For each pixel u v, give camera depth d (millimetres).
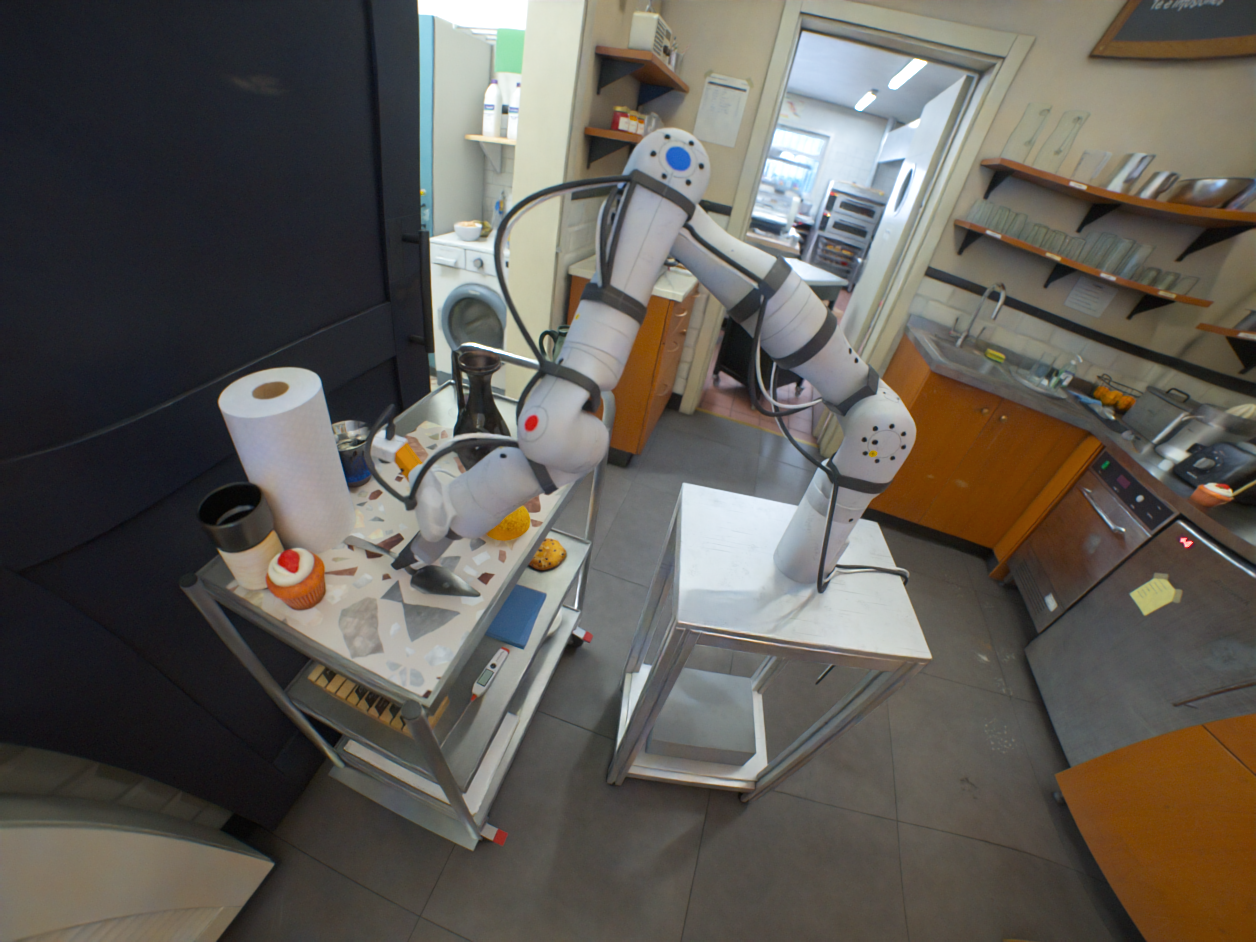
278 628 492
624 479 2234
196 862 597
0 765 482
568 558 1133
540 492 510
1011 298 1967
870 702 763
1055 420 1718
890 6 1505
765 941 897
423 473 448
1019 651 1757
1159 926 941
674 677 742
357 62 581
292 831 889
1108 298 1820
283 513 530
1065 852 1126
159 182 418
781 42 1663
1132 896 982
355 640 506
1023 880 1055
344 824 933
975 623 1857
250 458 474
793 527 719
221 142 459
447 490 511
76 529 428
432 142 1872
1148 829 984
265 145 507
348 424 692
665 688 769
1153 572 1253
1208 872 899
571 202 1635
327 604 534
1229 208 1471
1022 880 1055
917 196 2016
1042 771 1321
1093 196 1534
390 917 813
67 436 408
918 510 2163
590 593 1669
